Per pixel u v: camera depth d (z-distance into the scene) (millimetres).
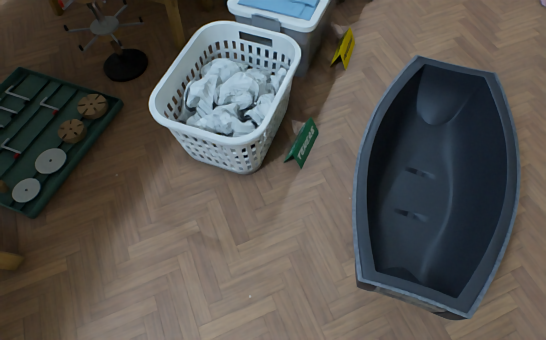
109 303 912
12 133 1170
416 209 937
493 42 1344
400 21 1409
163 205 1042
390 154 1009
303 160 1096
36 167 1091
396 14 1431
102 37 1149
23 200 1038
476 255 734
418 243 890
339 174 1082
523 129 1151
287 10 1083
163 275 945
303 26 1048
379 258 848
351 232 993
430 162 1004
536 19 1402
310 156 1115
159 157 1122
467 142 972
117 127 1180
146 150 1135
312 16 1069
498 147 851
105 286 933
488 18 1409
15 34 1408
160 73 1294
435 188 965
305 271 944
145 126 1181
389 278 682
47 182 1080
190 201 1047
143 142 1150
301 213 1023
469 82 951
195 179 1082
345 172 1085
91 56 1342
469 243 798
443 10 1437
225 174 1088
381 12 1436
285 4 1097
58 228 1013
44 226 1016
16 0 1510
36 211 1022
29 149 1139
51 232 1007
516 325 873
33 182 1066
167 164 1109
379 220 921
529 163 1091
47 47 1369
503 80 1253
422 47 1337
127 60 1297
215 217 1021
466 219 868
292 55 1037
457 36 1363
